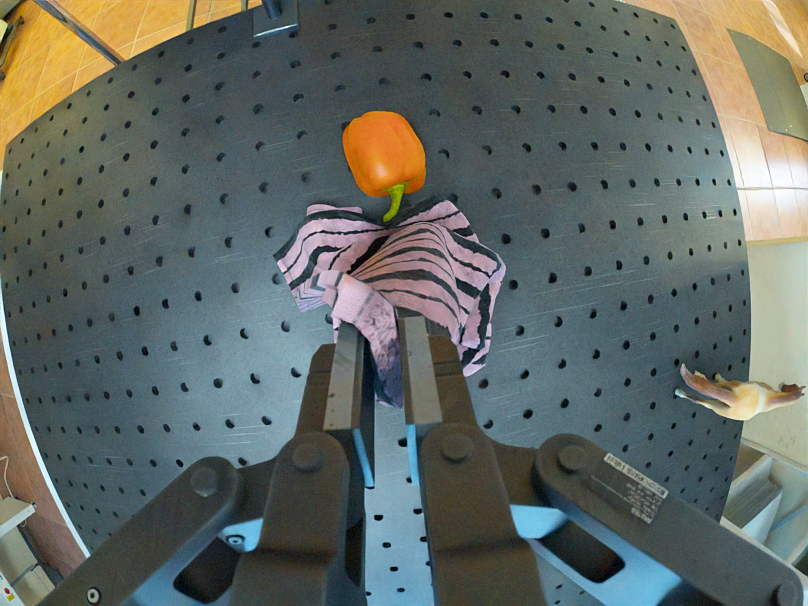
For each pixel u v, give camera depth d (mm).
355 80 350
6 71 869
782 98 1173
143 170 339
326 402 71
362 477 66
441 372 77
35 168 318
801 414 574
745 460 815
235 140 346
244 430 366
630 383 394
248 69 340
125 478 358
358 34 346
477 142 363
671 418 404
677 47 373
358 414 62
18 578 697
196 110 339
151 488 362
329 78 348
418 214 327
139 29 980
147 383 355
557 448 51
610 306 385
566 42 362
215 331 358
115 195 337
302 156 353
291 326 375
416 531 387
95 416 351
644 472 407
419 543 388
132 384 353
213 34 332
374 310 81
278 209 355
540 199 372
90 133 326
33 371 343
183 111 338
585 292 381
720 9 1153
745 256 400
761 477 650
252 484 53
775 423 689
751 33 1180
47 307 336
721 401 306
